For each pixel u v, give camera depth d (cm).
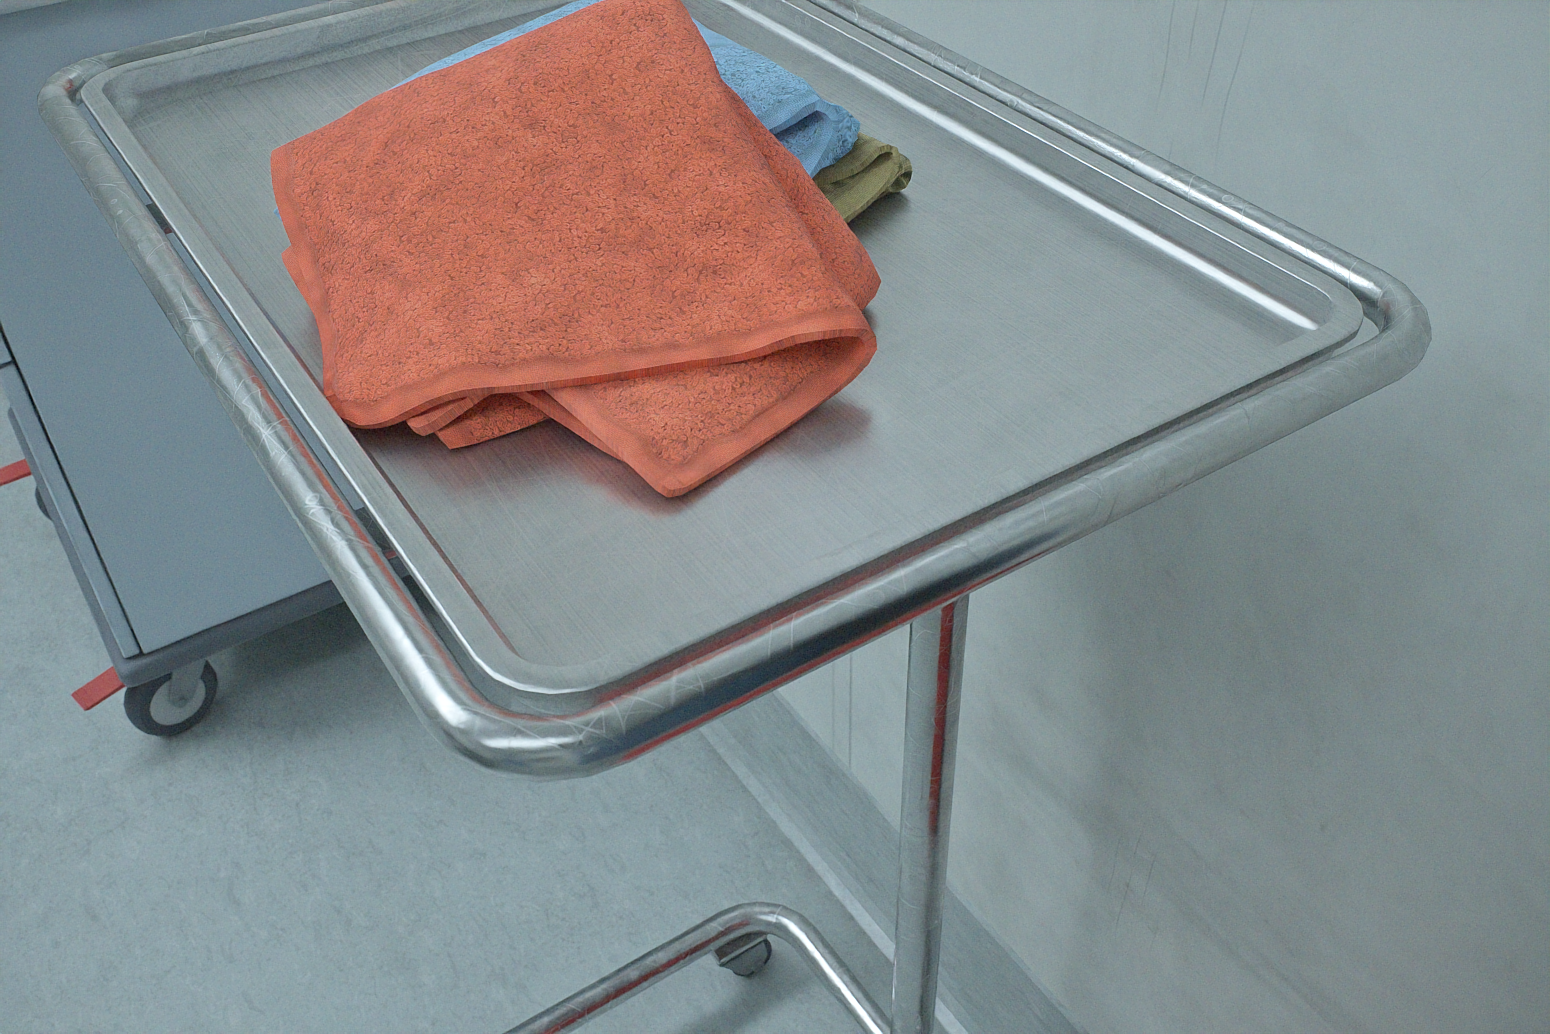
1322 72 61.1
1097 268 53.3
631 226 47.2
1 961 136.8
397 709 160.3
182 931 138.9
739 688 35.7
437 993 133.1
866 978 133.3
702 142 47.8
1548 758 64.5
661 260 46.9
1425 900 74.7
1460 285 59.3
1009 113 59.8
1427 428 63.4
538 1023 119.7
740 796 149.8
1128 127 71.9
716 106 48.1
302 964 135.8
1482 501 62.4
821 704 132.7
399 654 36.5
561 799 150.1
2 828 148.9
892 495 43.4
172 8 114.4
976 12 78.4
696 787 150.9
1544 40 52.5
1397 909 76.7
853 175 56.2
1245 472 74.1
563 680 35.7
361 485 41.8
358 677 164.2
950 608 81.9
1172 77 68.3
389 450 45.7
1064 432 45.6
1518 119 54.5
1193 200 54.2
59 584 177.5
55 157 115.5
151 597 142.0
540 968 134.9
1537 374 57.8
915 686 86.7
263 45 68.0
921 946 103.2
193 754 156.0
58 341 123.5
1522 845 67.7
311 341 50.6
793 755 142.4
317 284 49.5
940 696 86.5
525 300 45.9
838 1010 130.8
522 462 45.1
